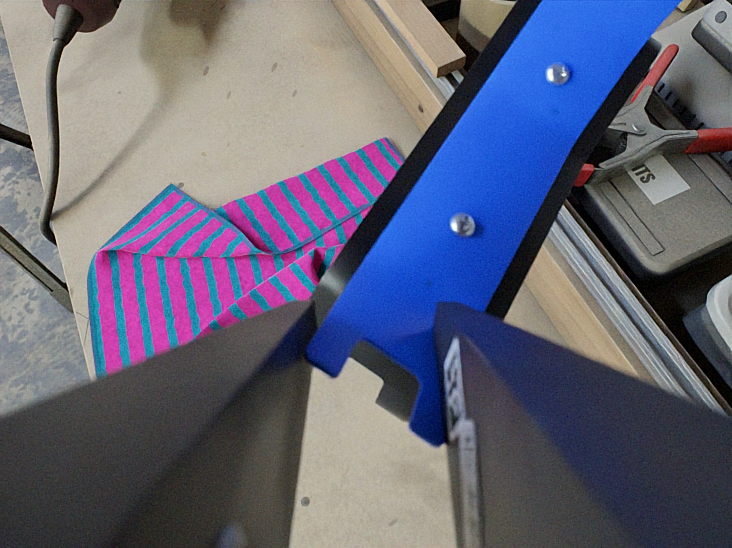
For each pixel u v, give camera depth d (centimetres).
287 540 7.8
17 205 147.4
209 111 46.2
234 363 5.9
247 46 49.6
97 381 5.1
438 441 9.3
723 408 27.9
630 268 33.7
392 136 44.3
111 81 48.3
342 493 32.3
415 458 33.0
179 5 52.5
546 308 36.3
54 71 40.0
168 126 45.7
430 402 9.9
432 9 47.7
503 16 38.4
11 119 161.6
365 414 34.3
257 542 5.8
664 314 36.5
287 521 7.8
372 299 11.3
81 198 42.7
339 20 50.7
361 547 30.9
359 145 44.0
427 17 38.9
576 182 33.8
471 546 6.7
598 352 31.9
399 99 45.8
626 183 35.0
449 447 8.9
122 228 41.1
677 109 40.9
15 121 161.2
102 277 39.2
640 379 5.4
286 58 48.7
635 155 33.0
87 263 40.0
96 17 42.9
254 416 5.6
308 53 48.9
